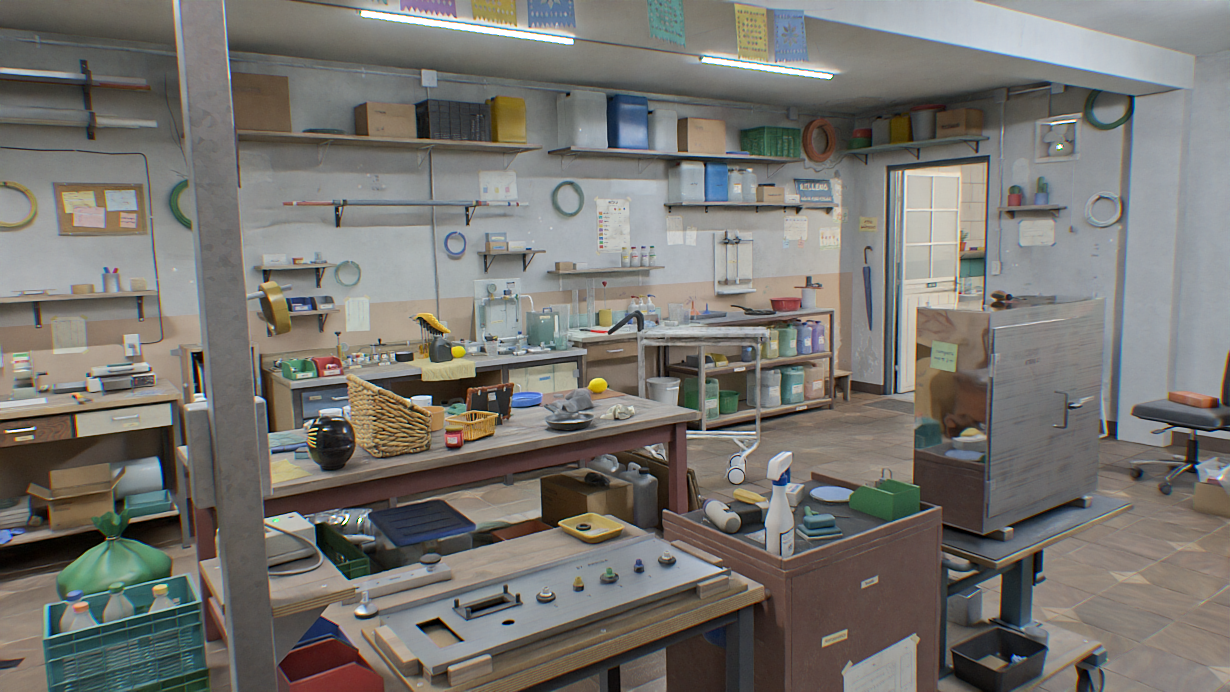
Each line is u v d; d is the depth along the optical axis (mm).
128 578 2734
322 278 5002
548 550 1832
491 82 5521
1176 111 5374
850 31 3600
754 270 7057
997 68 4507
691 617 1518
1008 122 6430
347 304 5100
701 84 5969
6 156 4079
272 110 4473
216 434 1039
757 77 5755
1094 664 2538
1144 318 5640
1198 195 5426
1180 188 5421
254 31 4205
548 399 3860
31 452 4243
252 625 1083
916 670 2051
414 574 1667
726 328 5243
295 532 1242
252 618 1082
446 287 5465
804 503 2171
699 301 6734
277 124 4493
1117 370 5935
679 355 6662
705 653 1989
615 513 3621
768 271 7154
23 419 4085
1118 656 2907
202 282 1017
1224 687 2693
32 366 4018
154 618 2444
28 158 4130
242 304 1042
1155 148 5493
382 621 1437
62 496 4046
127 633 2399
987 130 6576
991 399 2163
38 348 4221
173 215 4517
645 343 5111
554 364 5230
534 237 5810
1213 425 4485
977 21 3985
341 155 5003
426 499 4872
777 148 6683
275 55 4742
